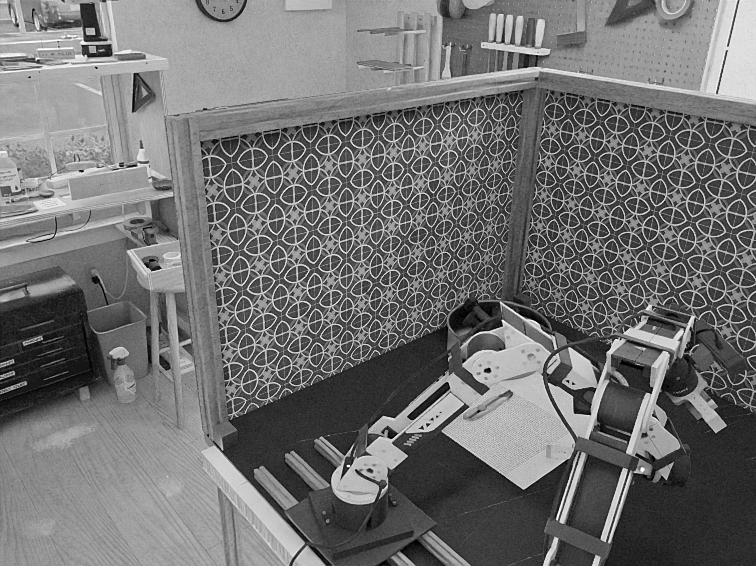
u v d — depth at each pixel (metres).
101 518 2.222
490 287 1.857
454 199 1.630
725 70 2.158
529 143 1.685
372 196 1.453
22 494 2.315
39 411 2.736
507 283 1.877
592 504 0.865
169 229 2.894
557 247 1.754
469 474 1.274
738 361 1.051
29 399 2.635
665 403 1.487
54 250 2.937
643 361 0.826
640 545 1.125
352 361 1.597
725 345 1.086
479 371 0.945
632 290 1.614
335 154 1.348
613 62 2.419
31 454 2.501
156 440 2.582
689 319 1.113
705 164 1.397
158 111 2.681
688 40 2.198
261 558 2.083
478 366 0.942
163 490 2.341
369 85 3.521
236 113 1.133
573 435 0.847
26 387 2.644
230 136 1.142
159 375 2.981
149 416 2.715
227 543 1.491
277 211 1.306
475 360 0.944
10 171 2.520
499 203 1.751
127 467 2.444
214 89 3.178
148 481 2.380
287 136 1.261
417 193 1.540
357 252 1.483
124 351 2.736
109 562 2.061
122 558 2.076
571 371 0.927
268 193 1.278
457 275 1.743
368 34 3.419
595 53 2.463
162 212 3.036
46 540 2.136
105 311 2.952
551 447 1.103
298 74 3.449
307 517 1.137
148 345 3.146
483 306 1.742
